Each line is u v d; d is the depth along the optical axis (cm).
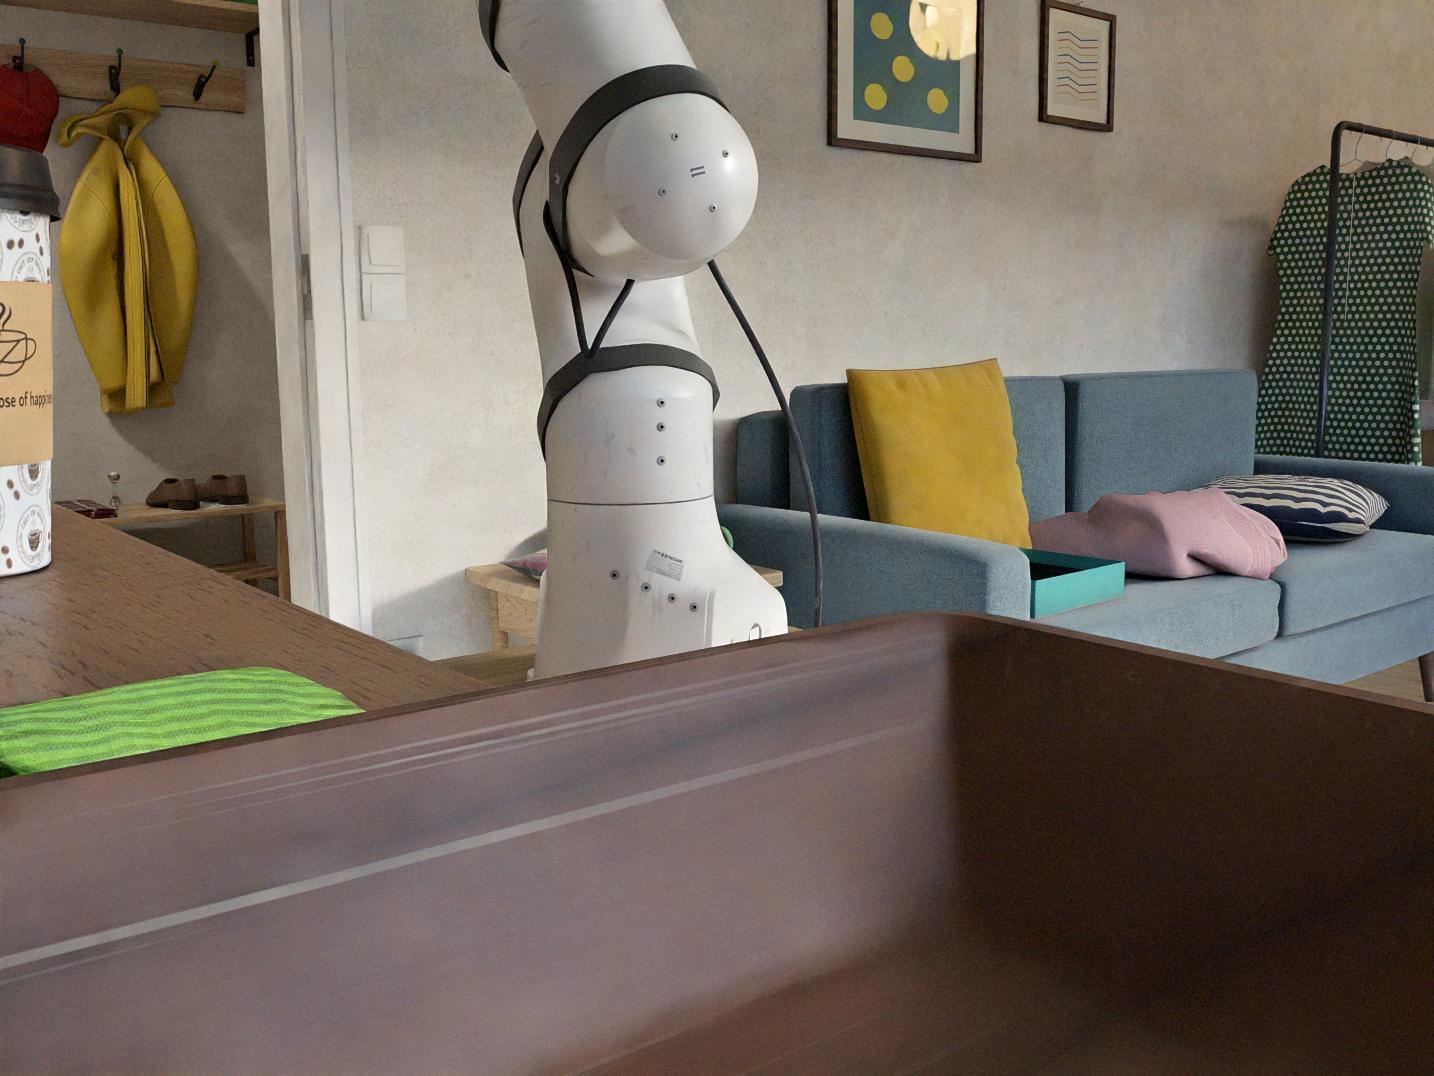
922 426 252.9
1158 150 362.9
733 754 15.7
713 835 15.4
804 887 16.1
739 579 87.5
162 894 11.8
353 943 12.7
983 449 262.2
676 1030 14.5
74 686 32.0
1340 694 13.9
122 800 11.7
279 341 228.6
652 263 75.4
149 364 372.1
